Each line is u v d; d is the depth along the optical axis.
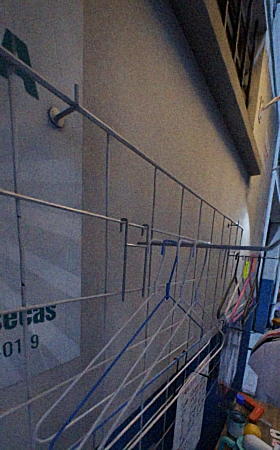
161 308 0.452
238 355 1.567
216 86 0.472
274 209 2.833
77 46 0.214
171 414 0.599
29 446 0.240
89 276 0.274
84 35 0.219
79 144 0.232
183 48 0.371
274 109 1.228
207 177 0.551
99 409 0.332
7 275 0.193
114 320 0.329
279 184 2.143
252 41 0.849
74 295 0.258
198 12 0.332
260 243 1.626
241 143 0.695
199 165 0.499
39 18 0.183
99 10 0.229
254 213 1.208
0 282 0.189
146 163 0.335
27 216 0.199
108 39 0.244
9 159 0.180
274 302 4.189
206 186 0.555
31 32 0.179
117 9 0.247
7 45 0.167
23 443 0.233
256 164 0.840
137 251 0.351
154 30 0.304
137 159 0.316
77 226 0.246
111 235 0.296
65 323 0.253
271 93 1.082
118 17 0.250
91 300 0.283
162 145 0.363
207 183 0.557
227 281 0.915
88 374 0.300
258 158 0.837
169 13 0.325
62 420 0.274
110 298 0.314
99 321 0.302
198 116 0.457
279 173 1.984
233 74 0.467
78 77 0.220
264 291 3.967
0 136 0.173
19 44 0.174
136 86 0.291
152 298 0.414
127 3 0.258
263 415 0.940
